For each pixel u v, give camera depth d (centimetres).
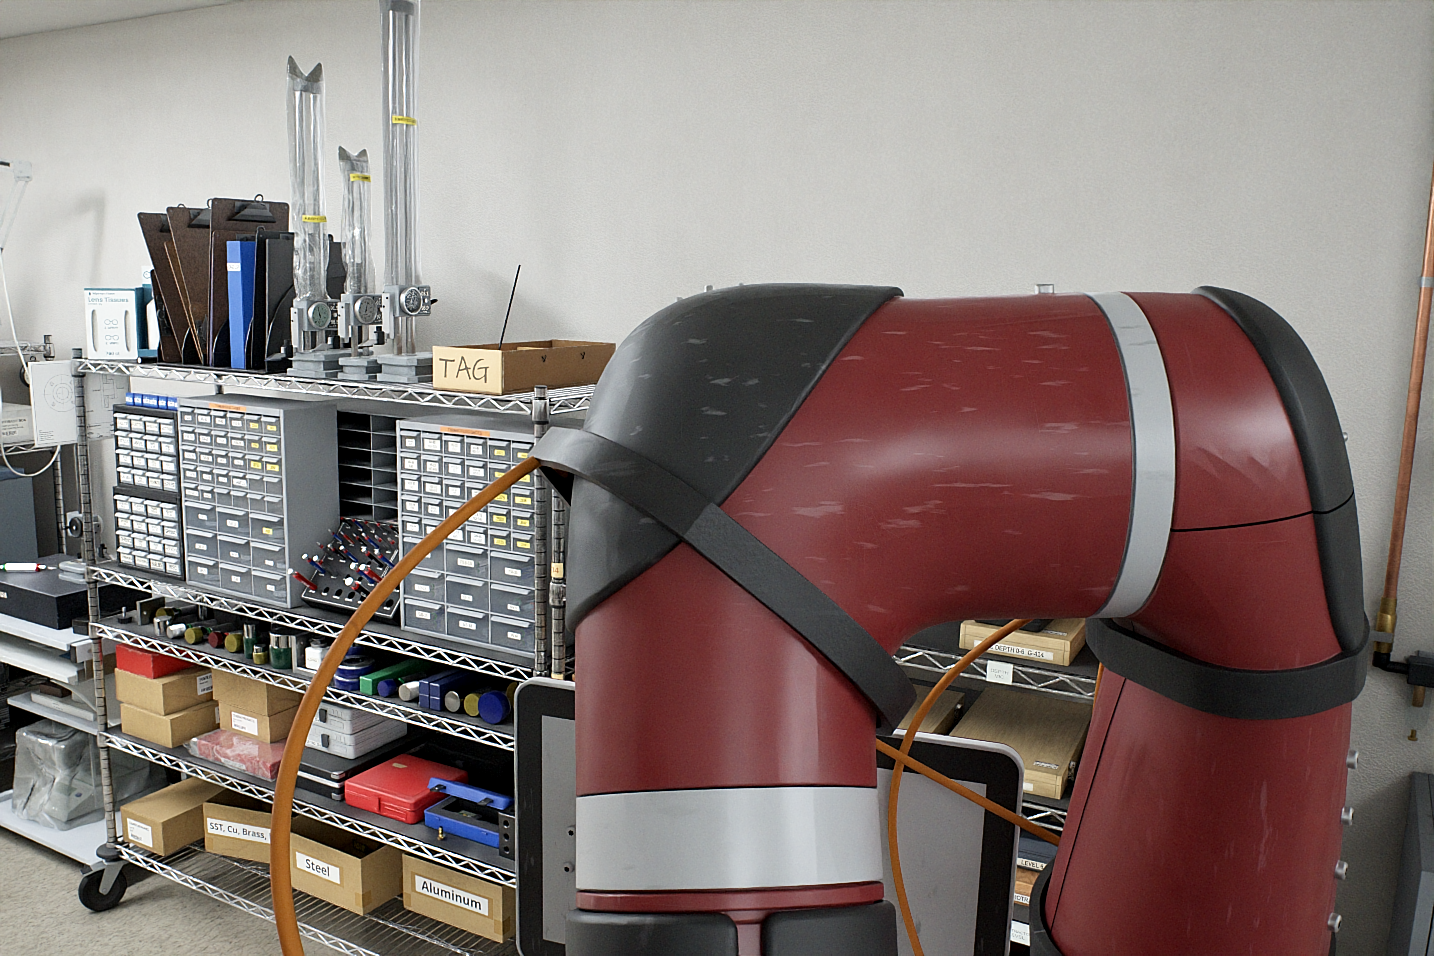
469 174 306.3
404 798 268.7
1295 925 37.4
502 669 272.7
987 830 53.7
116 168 375.9
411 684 260.3
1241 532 33.2
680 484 32.0
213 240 270.9
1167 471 32.7
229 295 272.1
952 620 36.3
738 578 31.5
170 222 278.6
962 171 244.0
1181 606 34.6
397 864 298.4
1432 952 179.4
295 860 299.6
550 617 244.9
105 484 401.0
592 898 31.5
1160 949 38.6
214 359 275.6
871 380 33.1
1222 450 32.9
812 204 261.2
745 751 30.7
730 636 31.5
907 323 34.4
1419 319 203.8
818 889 30.3
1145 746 38.5
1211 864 37.0
